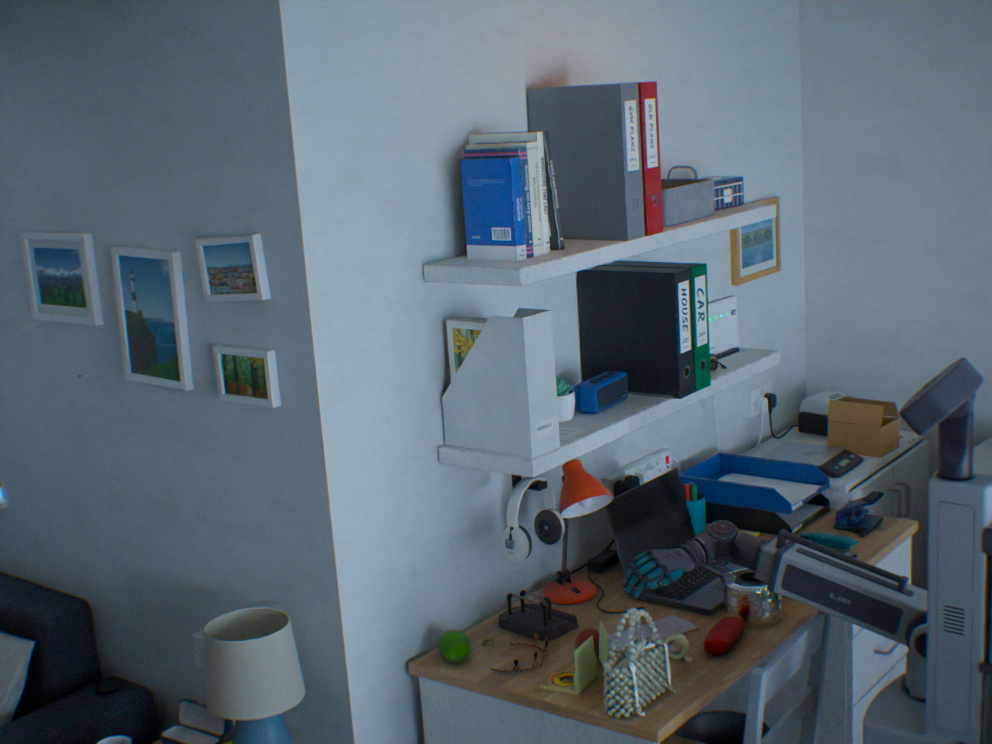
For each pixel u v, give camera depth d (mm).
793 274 4461
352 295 2802
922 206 4227
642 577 2796
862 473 3947
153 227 2952
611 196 3123
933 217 4213
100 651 3472
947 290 4238
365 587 2912
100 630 3449
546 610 3098
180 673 3272
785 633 3056
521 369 2881
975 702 2429
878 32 4187
